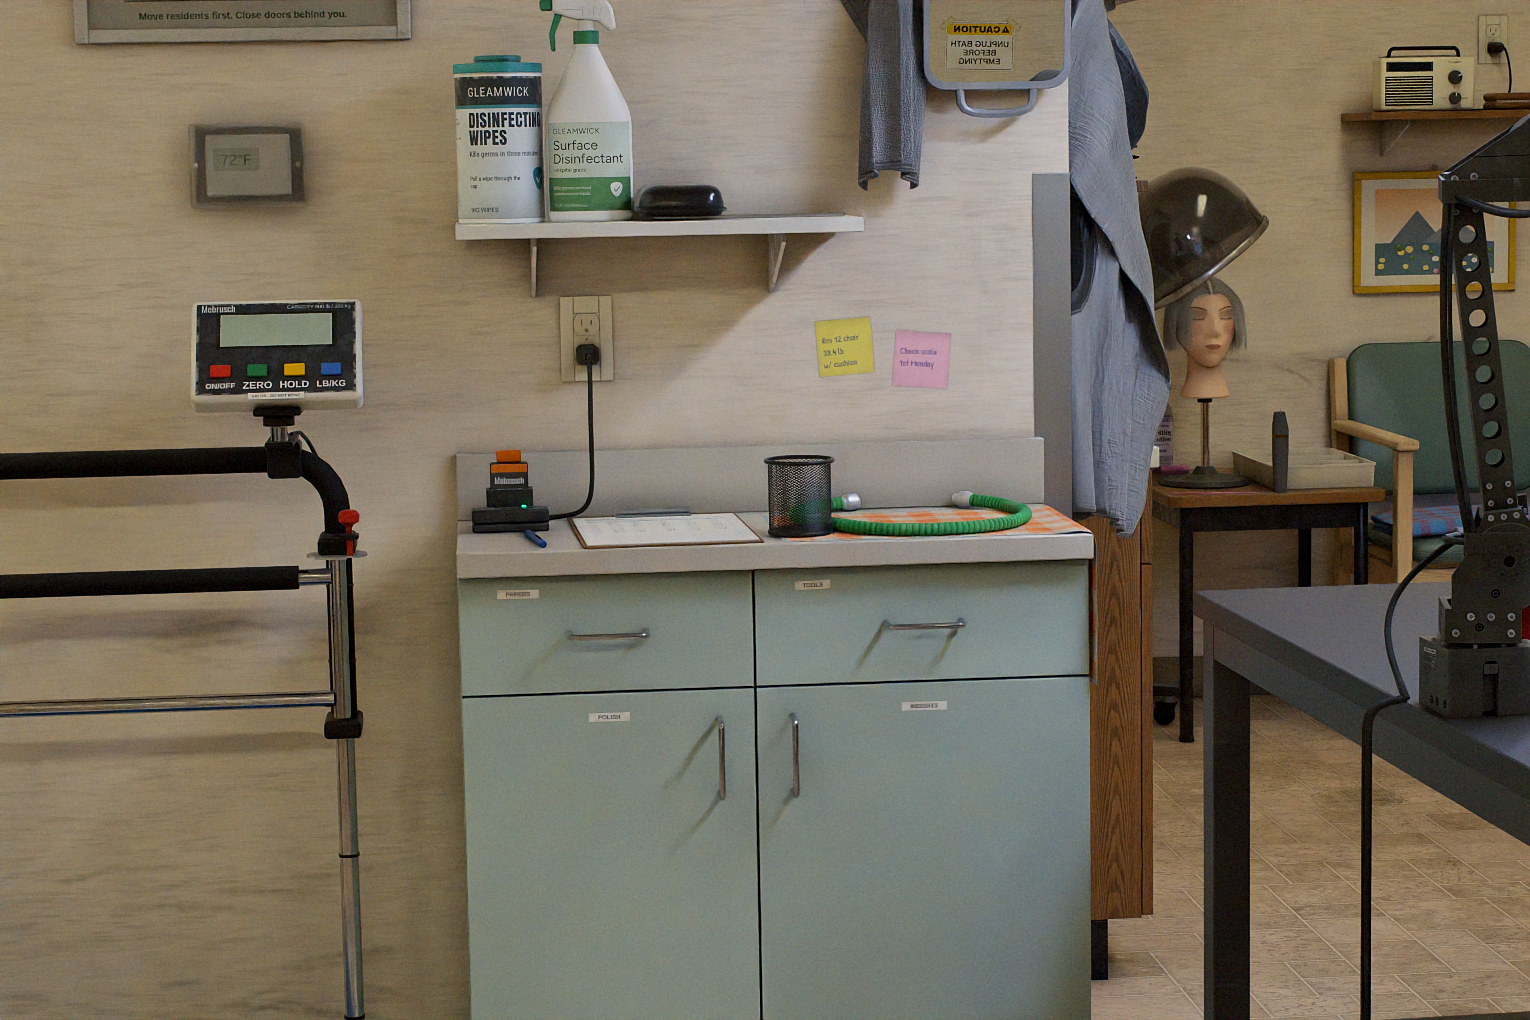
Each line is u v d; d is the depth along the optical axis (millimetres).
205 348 3789
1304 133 7159
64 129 3941
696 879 3806
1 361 3967
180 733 4046
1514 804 2718
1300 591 3713
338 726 3888
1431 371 7161
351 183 3985
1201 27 7106
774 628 3779
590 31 3859
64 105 3937
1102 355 4171
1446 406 2846
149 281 3974
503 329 4027
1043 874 3850
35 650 4014
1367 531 6728
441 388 4028
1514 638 2879
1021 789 3834
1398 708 2990
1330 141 7167
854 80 4035
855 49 4030
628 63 4003
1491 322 2870
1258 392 7220
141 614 4023
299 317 3817
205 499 4014
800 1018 3840
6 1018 4067
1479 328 2873
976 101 4054
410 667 4067
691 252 4040
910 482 4087
